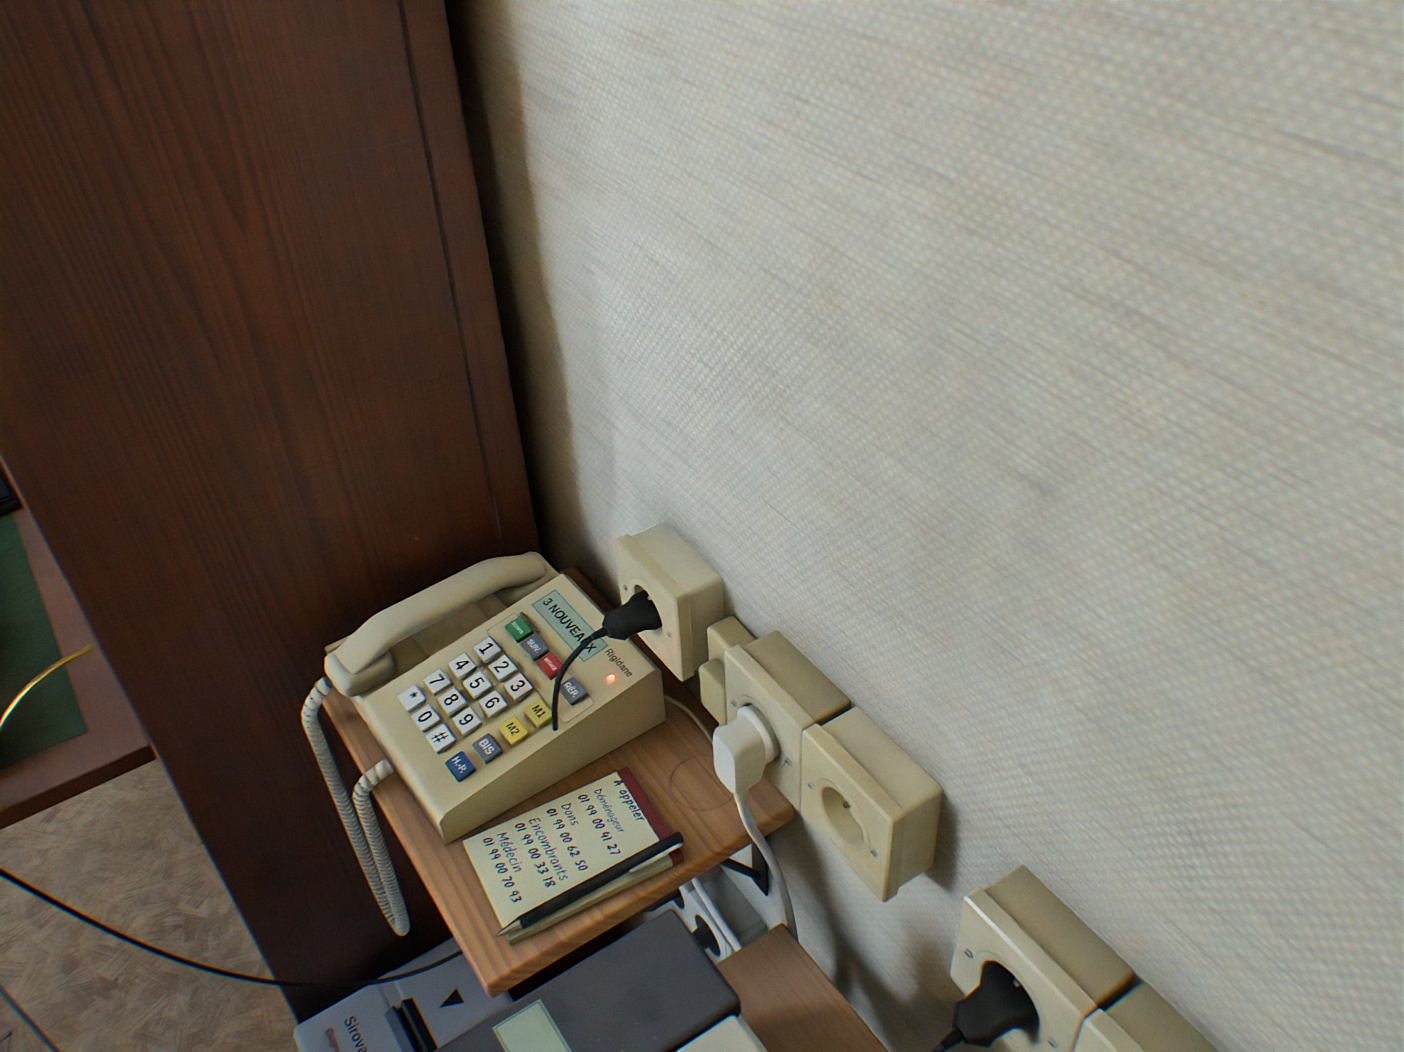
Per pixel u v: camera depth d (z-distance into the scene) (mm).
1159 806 519
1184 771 497
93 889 1781
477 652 922
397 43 780
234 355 829
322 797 1099
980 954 626
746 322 657
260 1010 1619
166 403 820
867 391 584
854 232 543
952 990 768
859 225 538
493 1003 1216
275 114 761
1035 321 467
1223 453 415
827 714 722
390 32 774
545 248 857
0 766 979
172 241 766
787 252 596
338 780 977
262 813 1068
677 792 877
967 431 530
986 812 645
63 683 1049
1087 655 521
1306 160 348
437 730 875
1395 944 436
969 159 463
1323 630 408
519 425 1067
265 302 822
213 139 748
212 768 1010
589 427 922
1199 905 523
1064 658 535
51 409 779
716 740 752
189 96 727
